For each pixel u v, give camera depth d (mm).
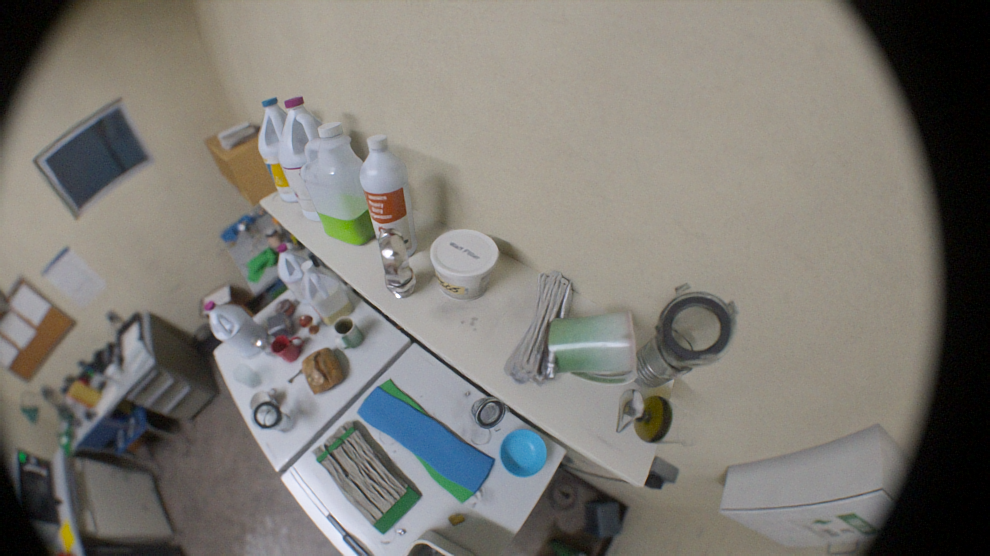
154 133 906
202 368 1641
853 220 101
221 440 1406
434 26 284
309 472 653
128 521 584
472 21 254
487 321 427
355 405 810
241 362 877
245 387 812
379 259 519
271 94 708
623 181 289
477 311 440
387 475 643
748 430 337
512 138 351
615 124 250
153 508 843
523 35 237
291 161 464
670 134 215
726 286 263
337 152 387
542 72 259
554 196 373
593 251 389
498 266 509
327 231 544
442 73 338
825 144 97
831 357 167
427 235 568
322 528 548
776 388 259
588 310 442
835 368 164
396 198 404
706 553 495
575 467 1227
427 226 590
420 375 890
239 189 1095
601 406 332
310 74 515
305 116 425
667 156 232
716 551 463
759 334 253
